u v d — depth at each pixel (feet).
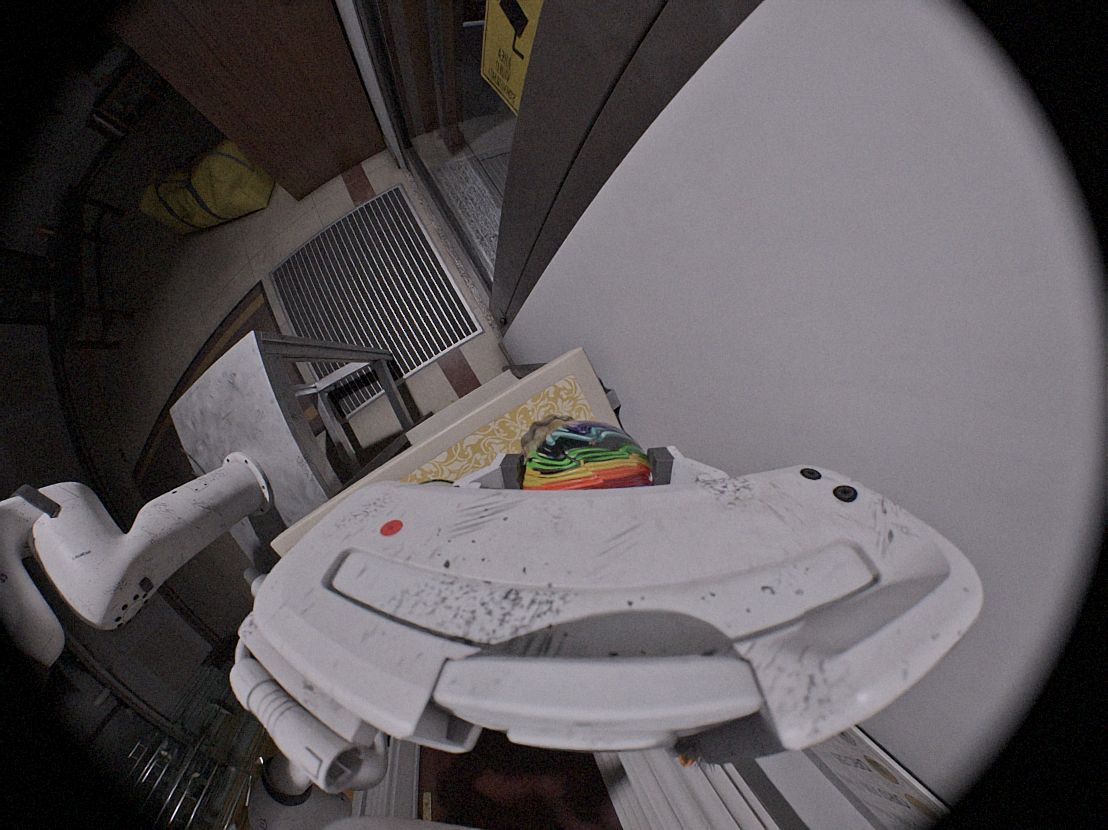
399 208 2.487
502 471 0.381
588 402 0.691
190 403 0.628
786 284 0.180
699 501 0.195
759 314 0.233
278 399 0.841
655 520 0.185
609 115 0.257
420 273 2.729
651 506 0.204
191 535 0.341
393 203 2.449
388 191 2.390
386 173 2.327
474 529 0.201
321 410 2.262
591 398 0.691
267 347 0.828
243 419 0.769
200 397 0.654
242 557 2.341
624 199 0.311
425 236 2.663
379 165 2.266
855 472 0.164
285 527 0.890
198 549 0.362
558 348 1.084
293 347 1.044
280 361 0.917
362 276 2.533
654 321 0.435
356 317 2.607
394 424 2.940
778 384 0.250
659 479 0.344
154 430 1.481
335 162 1.889
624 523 0.189
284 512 0.883
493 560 0.165
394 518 0.215
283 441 0.855
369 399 2.798
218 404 0.705
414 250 2.655
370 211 2.385
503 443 0.644
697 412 0.455
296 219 2.077
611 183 0.307
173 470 1.714
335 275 2.423
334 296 2.470
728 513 0.170
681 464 0.316
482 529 0.201
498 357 3.158
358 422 2.807
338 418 2.716
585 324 0.713
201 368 1.873
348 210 2.300
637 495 0.223
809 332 0.179
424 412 3.021
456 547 0.179
